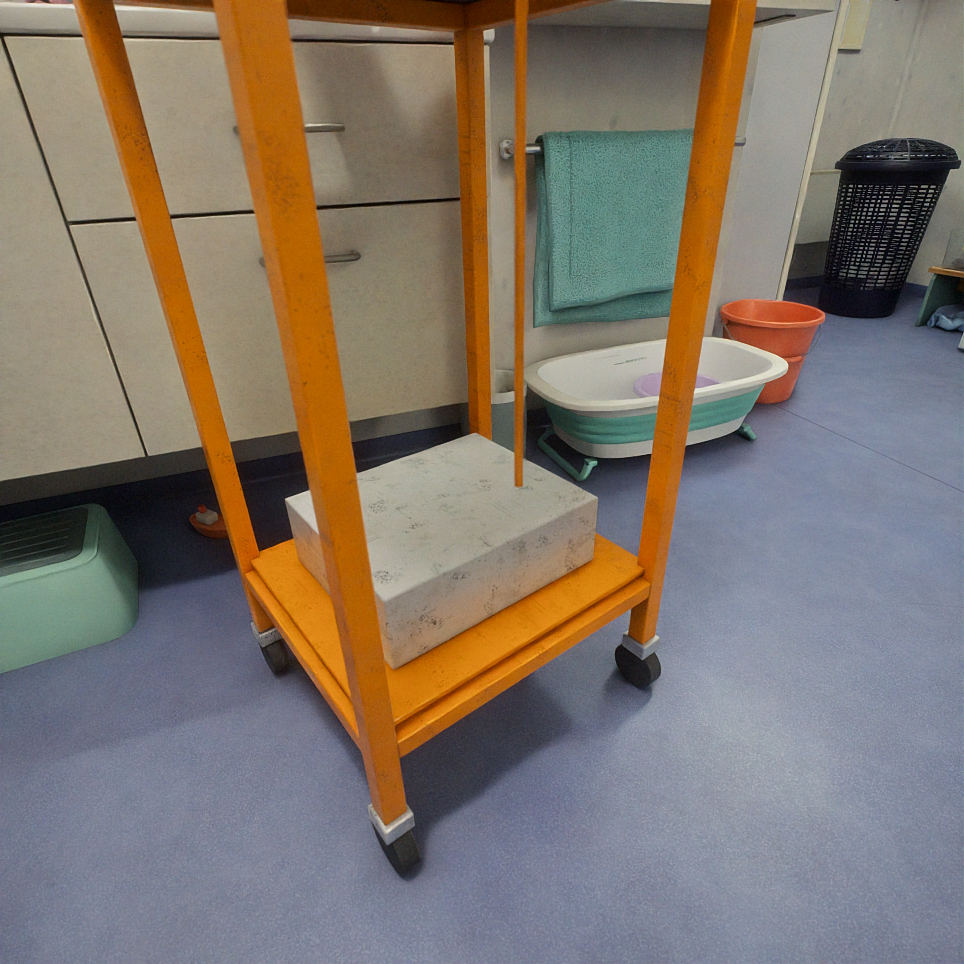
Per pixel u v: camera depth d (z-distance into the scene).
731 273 1.902
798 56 1.648
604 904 0.651
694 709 0.868
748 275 1.929
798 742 0.817
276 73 0.313
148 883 0.682
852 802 0.742
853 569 1.134
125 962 0.616
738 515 1.303
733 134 0.551
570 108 1.355
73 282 0.768
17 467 0.844
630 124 1.421
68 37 0.664
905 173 2.308
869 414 1.744
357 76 0.776
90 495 1.365
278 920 0.646
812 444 1.587
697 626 1.014
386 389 0.989
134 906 0.662
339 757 0.816
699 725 0.844
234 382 0.897
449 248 0.920
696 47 1.394
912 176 2.308
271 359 0.901
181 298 0.661
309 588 0.785
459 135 0.811
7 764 0.820
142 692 0.922
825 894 0.654
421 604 0.642
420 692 0.632
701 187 0.568
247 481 1.484
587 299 1.463
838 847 0.696
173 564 1.204
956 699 0.871
